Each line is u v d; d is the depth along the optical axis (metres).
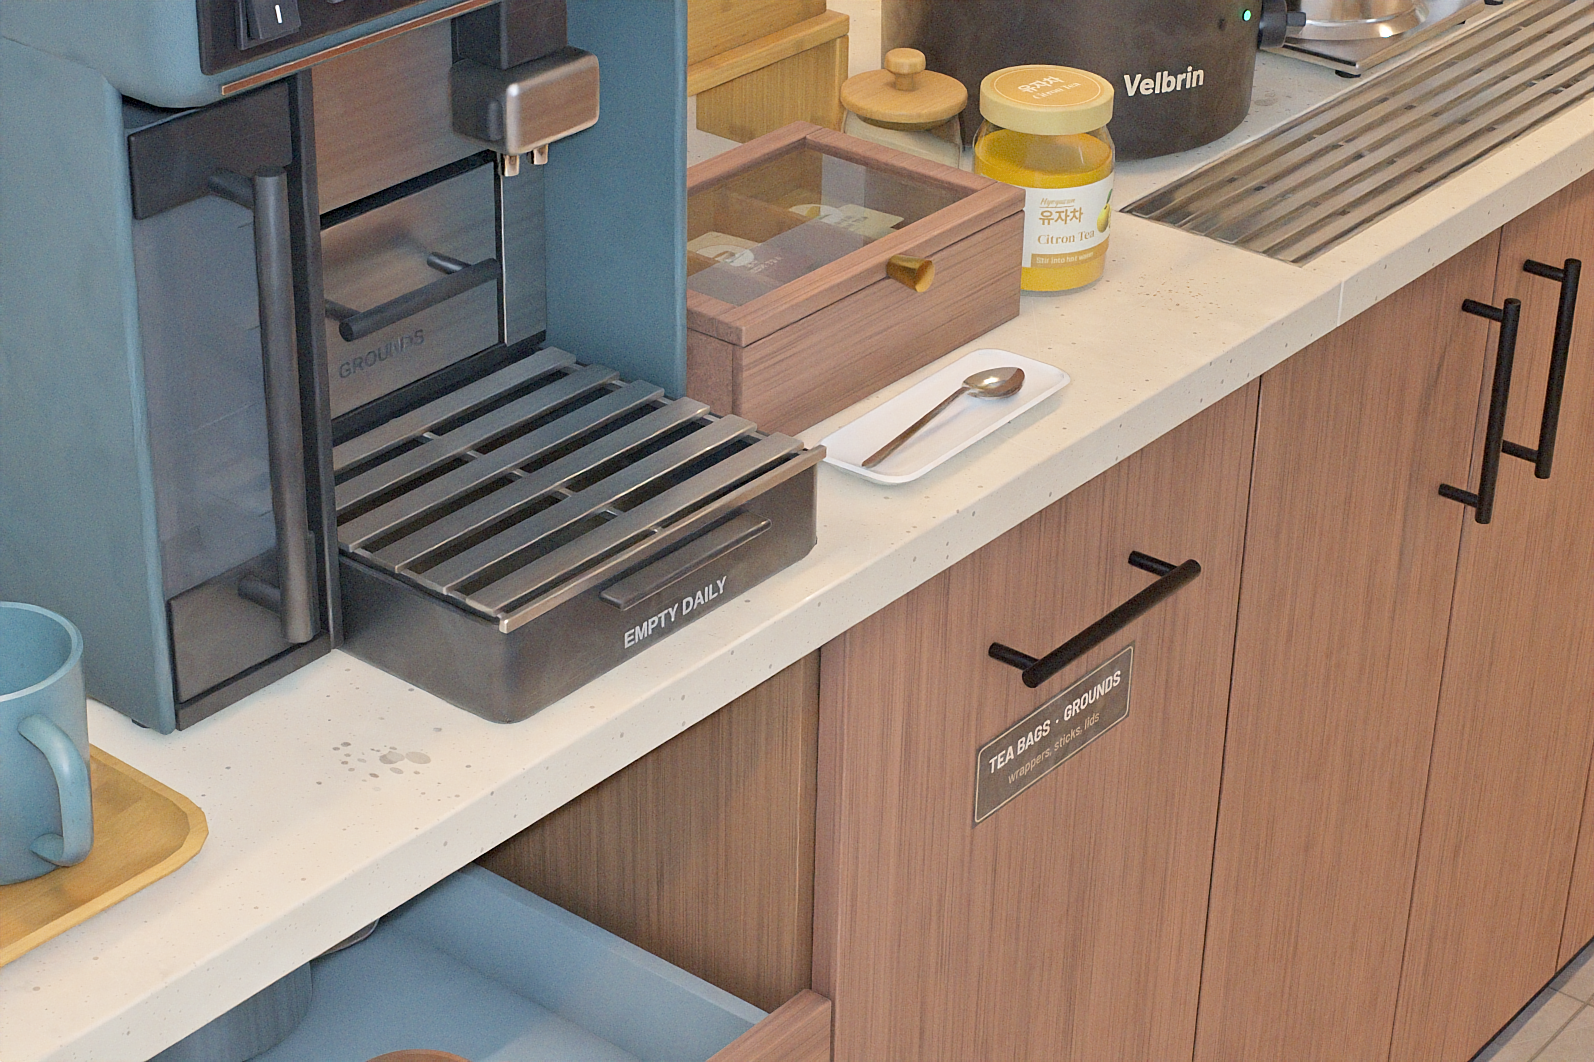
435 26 1.396
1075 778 1.732
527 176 1.478
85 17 1.135
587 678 1.337
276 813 1.252
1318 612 1.920
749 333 1.499
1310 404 1.819
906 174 1.682
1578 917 2.511
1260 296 1.721
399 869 1.240
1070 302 1.709
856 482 1.516
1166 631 1.764
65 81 1.160
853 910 1.585
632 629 1.352
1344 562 1.927
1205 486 1.746
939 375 1.599
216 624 1.284
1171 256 1.768
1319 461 1.853
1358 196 1.856
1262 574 1.840
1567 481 2.186
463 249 1.460
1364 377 1.866
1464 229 1.853
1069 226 1.692
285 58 1.159
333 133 1.367
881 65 1.949
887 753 1.562
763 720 1.542
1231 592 1.814
